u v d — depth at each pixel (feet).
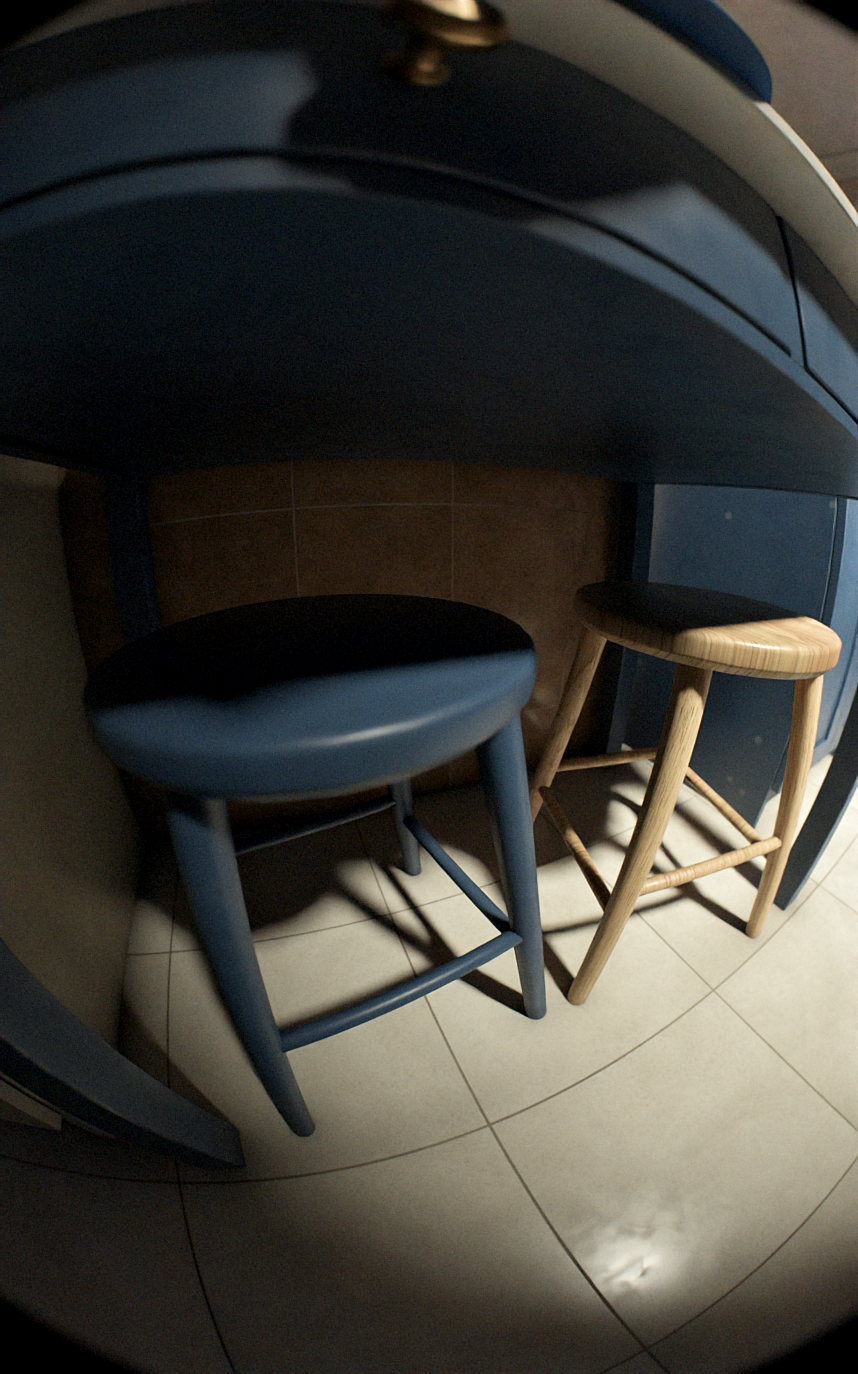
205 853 0.579
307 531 1.927
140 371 0.441
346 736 0.512
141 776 0.507
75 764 1.432
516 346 0.516
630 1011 1.265
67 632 1.500
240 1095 0.912
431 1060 1.142
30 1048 0.275
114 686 0.638
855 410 0.497
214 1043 1.091
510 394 0.777
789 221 0.291
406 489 2.031
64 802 1.268
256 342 0.448
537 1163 0.734
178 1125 0.516
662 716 2.876
